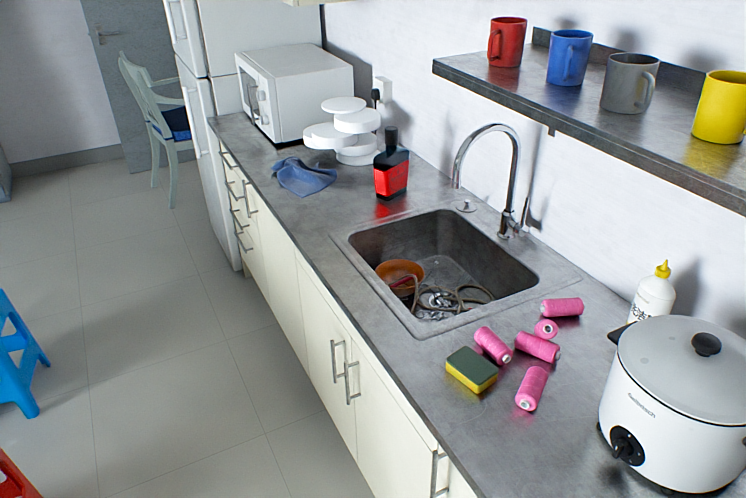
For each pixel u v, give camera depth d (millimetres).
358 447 1771
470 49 1644
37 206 3737
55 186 3986
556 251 1540
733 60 980
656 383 869
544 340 1181
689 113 962
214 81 2445
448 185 1887
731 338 945
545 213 1539
